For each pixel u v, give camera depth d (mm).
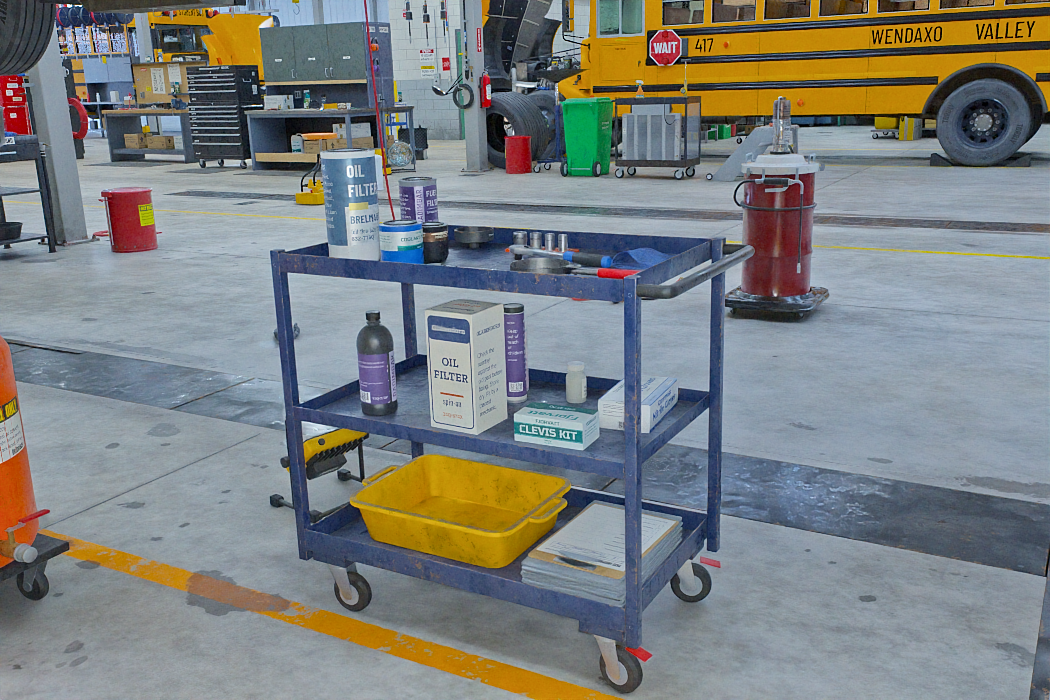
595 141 12537
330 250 2273
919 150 14865
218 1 5107
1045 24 11574
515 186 11870
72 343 5176
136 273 7058
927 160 13327
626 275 2039
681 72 13776
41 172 7897
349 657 2284
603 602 2127
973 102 12189
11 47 5730
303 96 15171
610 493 3126
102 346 5098
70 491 3279
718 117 14977
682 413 2309
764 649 2266
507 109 13564
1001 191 9958
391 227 2138
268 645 2344
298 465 2390
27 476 2476
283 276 2279
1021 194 9688
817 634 2319
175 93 17257
